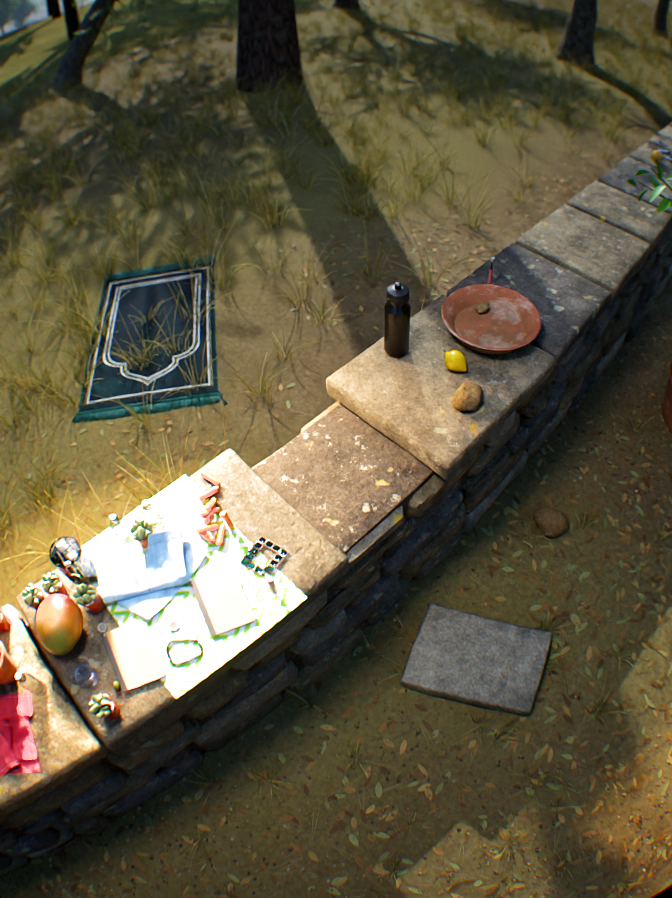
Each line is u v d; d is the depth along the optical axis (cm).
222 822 124.8
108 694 97.3
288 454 153.8
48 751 85.3
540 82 583.3
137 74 721.6
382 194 371.0
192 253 347.1
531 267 197.9
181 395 261.0
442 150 416.7
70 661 102.4
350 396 158.7
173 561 119.5
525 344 160.4
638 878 89.3
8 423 251.4
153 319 303.6
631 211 228.0
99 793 103.7
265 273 326.5
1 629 104.9
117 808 117.8
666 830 100.6
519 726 143.8
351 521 137.3
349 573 135.0
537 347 167.8
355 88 549.4
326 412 166.0
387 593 163.4
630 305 235.2
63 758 84.6
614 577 178.9
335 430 159.0
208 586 116.8
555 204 376.1
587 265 197.9
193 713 112.7
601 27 906.3
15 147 531.1
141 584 115.8
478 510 195.7
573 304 181.5
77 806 99.5
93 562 121.4
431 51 696.8
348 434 157.7
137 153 486.2
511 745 139.2
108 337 292.6
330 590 136.5
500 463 180.5
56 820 96.7
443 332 174.7
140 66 716.3
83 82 712.0
